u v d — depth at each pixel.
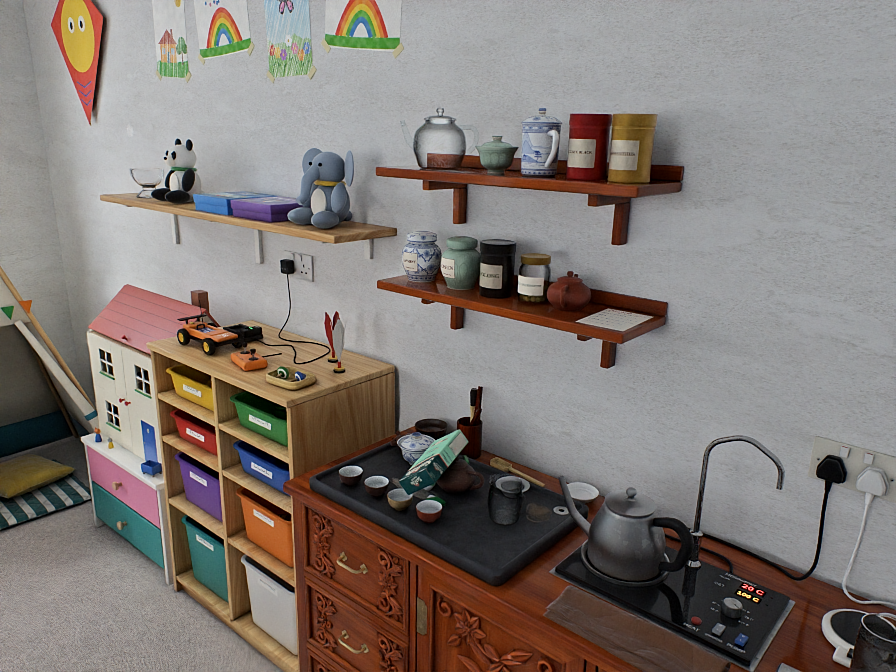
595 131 1.371
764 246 1.344
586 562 1.382
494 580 1.328
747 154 1.330
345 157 1.910
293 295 2.354
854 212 1.236
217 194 2.242
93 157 3.087
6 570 2.600
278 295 2.410
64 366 2.921
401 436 1.822
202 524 2.258
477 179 1.504
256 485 2.012
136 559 2.671
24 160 3.330
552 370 1.724
